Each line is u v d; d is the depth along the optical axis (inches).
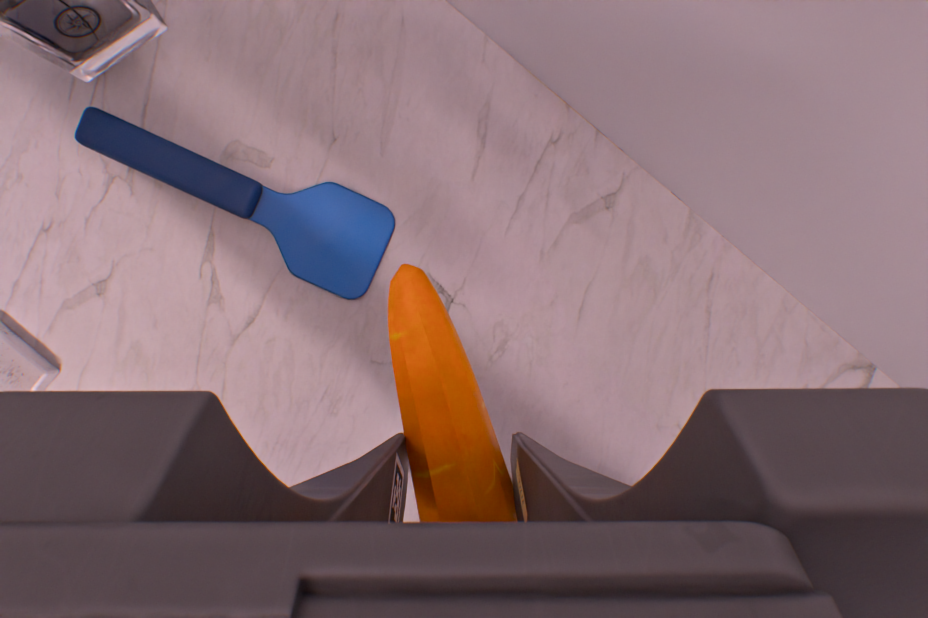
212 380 15.36
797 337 14.98
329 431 15.34
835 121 8.39
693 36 9.06
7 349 14.87
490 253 15.08
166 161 14.41
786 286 14.73
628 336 15.08
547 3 11.38
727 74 9.25
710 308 15.01
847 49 7.17
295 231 14.84
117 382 15.41
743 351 15.03
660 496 1.97
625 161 14.92
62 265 15.33
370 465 4.15
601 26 10.69
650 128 12.73
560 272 15.06
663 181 14.68
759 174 11.11
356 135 15.04
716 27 8.52
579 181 14.96
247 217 14.73
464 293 15.13
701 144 11.73
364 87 14.99
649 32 9.79
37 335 15.42
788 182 10.62
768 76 8.61
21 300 15.39
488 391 15.21
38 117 15.21
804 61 7.84
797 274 13.66
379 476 4.13
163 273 15.28
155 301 15.31
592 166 14.94
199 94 15.09
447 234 15.08
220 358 15.33
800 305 14.95
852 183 9.32
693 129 11.45
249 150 15.12
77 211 15.27
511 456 5.95
